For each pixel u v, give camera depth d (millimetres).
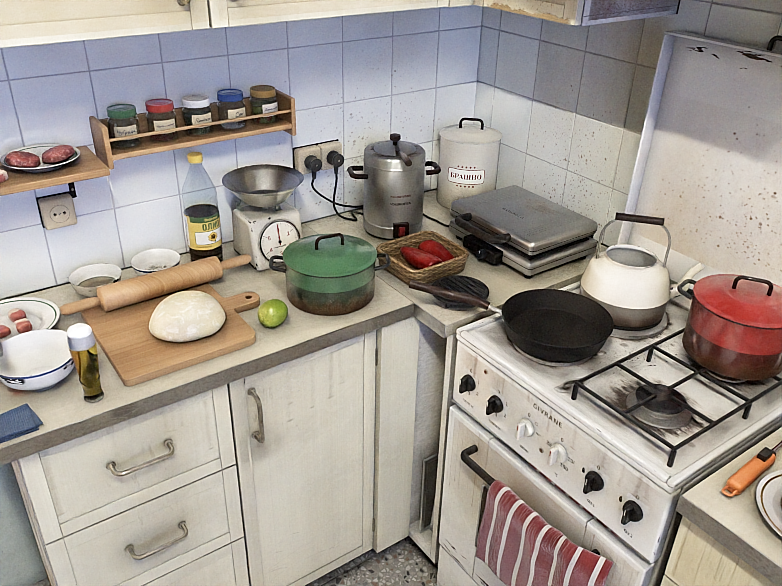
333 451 1700
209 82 1645
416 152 1803
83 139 1538
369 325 1554
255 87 1678
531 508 1423
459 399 1595
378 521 1891
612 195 1823
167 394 1325
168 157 1664
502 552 1493
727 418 1250
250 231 1674
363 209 1895
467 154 1964
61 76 1462
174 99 1615
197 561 1587
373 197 1819
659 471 1171
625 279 1488
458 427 1615
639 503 1227
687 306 1627
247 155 1779
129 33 1197
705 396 1358
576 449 1322
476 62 2079
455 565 1809
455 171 1999
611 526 1301
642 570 1255
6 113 1432
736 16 1447
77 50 1459
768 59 1386
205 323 1419
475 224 1798
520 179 2078
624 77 1699
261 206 1671
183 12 1233
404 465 1853
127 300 1511
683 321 1587
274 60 1715
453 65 2034
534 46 1899
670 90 1569
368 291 1577
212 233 1685
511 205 1835
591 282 1538
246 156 1779
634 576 1276
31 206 1535
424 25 1920
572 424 1313
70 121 1508
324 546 1835
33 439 1206
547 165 1977
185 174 1706
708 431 1272
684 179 1593
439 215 2025
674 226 1643
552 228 1721
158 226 1722
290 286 1562
